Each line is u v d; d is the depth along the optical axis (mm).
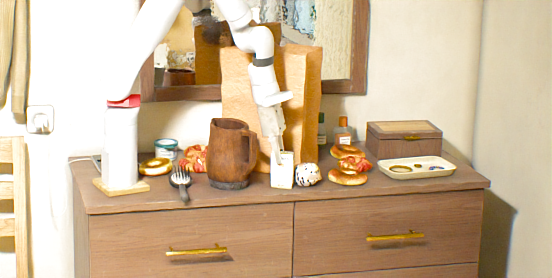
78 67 3135
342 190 2891
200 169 3013
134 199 2807
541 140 3045
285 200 2862
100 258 2804
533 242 3113
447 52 3370
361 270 2974
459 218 2999
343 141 3252
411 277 3012
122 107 2843
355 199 2918
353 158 3097
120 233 2799
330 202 2905
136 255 2823
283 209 2880
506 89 3232
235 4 2742
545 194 3036
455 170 3066
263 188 2900
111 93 2781
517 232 3202
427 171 2981
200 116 3249
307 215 2899
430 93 3391
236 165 2854
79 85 3149
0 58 2988
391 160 3084
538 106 3054
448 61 3378
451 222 2997
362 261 2968
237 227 2865
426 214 2975
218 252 2870
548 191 3020
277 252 2907
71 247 3262
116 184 2852
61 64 3123
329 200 2903
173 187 2904
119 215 2787
